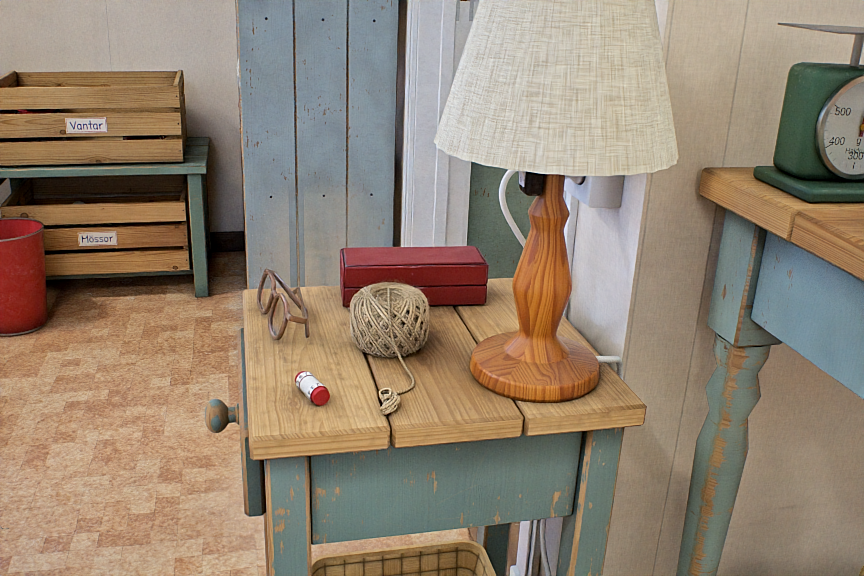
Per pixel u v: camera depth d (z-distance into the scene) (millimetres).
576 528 774
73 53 2526
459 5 1731
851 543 1049
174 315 2335
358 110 1868
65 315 2303
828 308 666
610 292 883
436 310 899
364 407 698
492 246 2060
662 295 844
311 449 661
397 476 716
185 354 2111
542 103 600
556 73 596
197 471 1635
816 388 938
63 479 1587
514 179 2009
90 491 1556
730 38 759
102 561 1377
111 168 2259
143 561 1382
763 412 933
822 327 674
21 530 1439
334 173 1908
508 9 610
